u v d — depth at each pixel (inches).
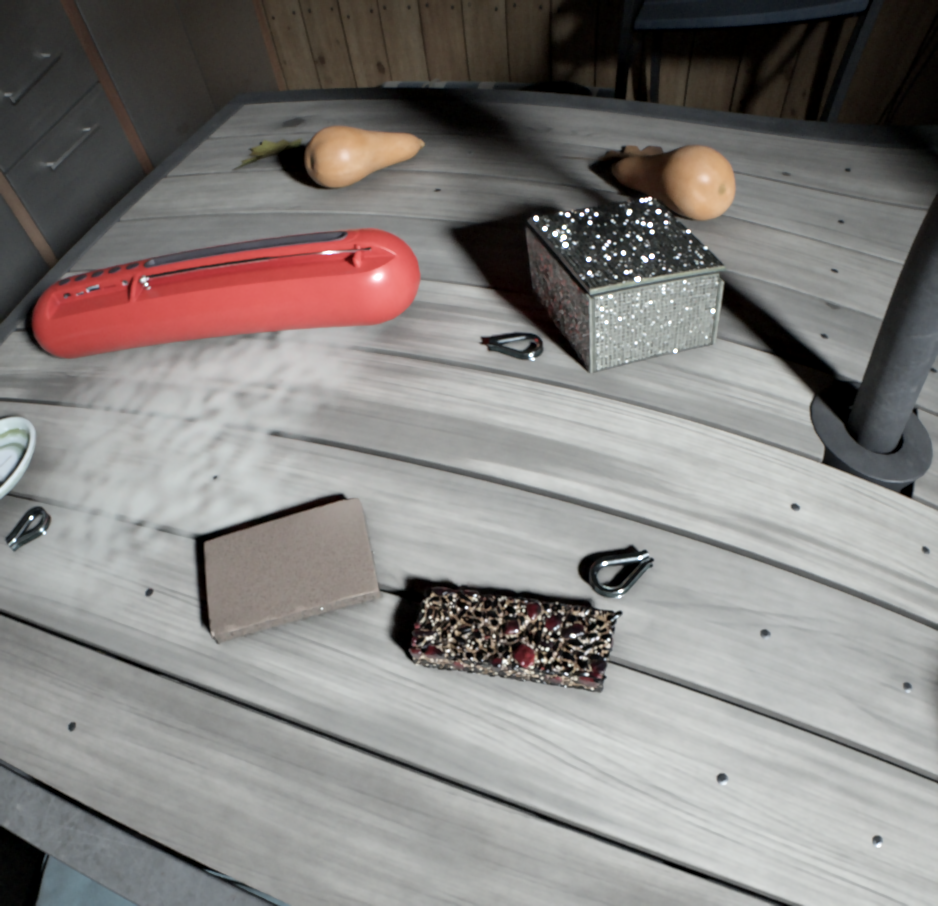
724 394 17.71
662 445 17.45
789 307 18.58
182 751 16.76
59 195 59.63
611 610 15.54
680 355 18.36
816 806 14.15
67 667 18.10
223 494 19.04
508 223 21.43
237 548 17.75
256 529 17.86
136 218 25.96
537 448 17.94
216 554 17.80
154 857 16.05
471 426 18.49
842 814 14.00
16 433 21.05
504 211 21.73
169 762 16.73
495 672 15.99
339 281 17.98
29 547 19.82
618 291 16.08
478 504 17.63
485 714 15.91
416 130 24.94
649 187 20.03
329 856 15.44
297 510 18.43
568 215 17.08
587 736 15.40
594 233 16.66
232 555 17.71
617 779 15.02
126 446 20.41
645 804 14.77
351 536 17.31
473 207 22.05
